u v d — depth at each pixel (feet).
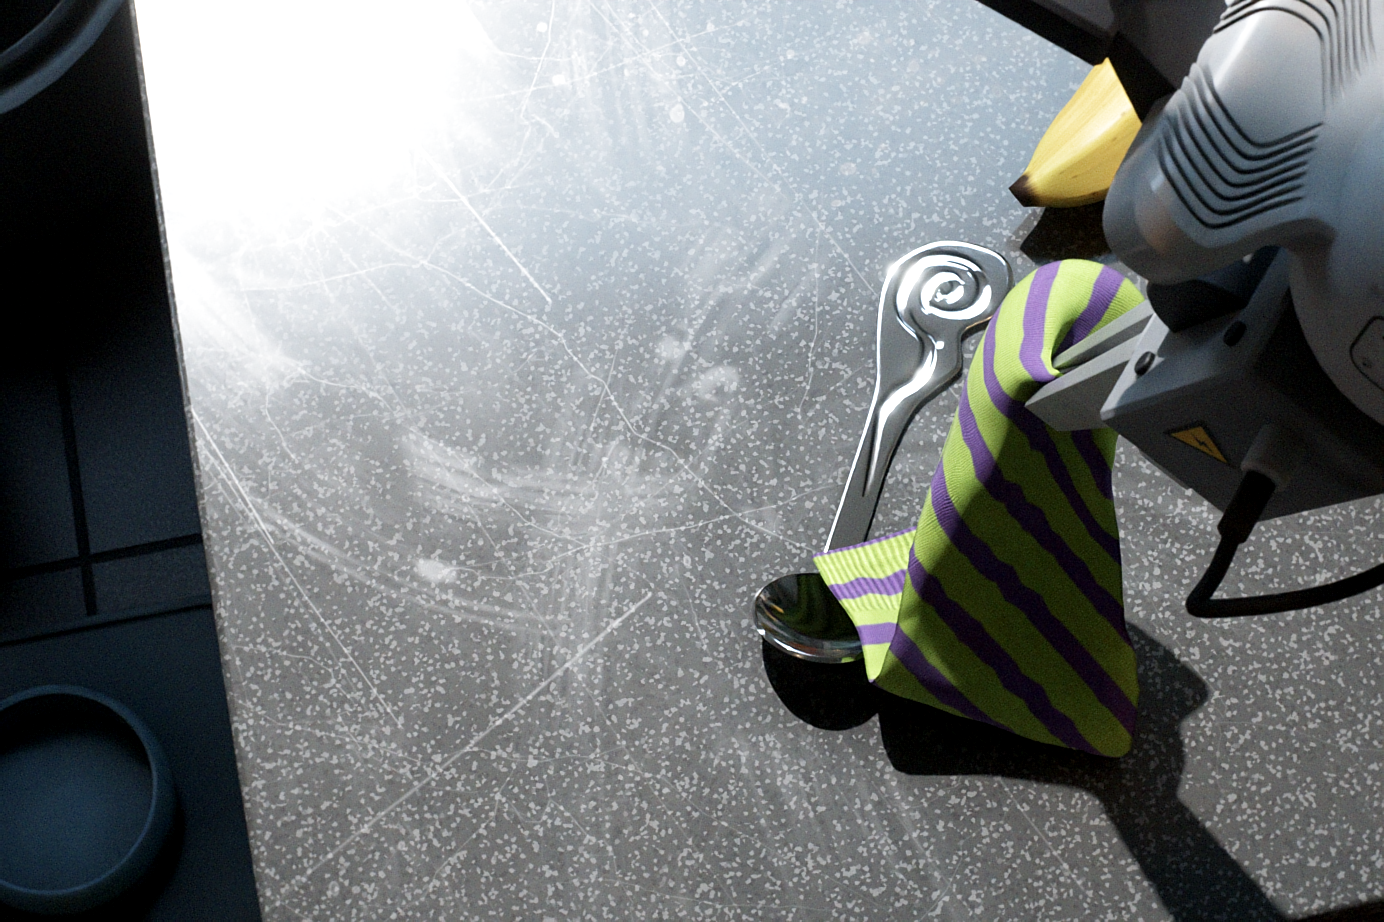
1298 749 3.303
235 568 3.390
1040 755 3.304
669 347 3.478
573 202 3.544
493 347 3.481
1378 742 3.304
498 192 3.550
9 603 6.568
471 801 3.293
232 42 3.625
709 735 3.317
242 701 3.335
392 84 3.602
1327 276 2.371
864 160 3.559
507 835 3.279
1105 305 3.075
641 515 3.407
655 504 3.412
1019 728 3.272
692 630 3.359
